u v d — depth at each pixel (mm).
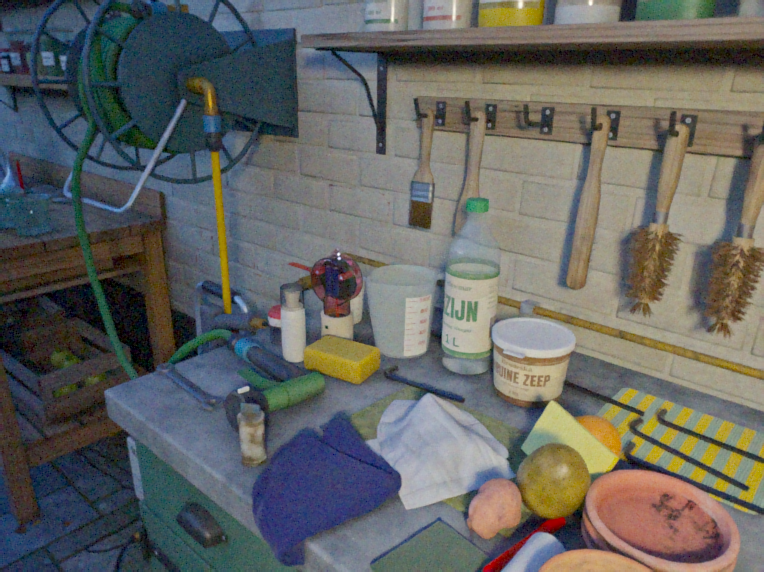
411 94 1158
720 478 713
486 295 909
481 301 909
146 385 910
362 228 1342
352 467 695
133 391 892
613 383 942
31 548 1745
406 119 1183
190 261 1895
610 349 1019
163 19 1120
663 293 872
